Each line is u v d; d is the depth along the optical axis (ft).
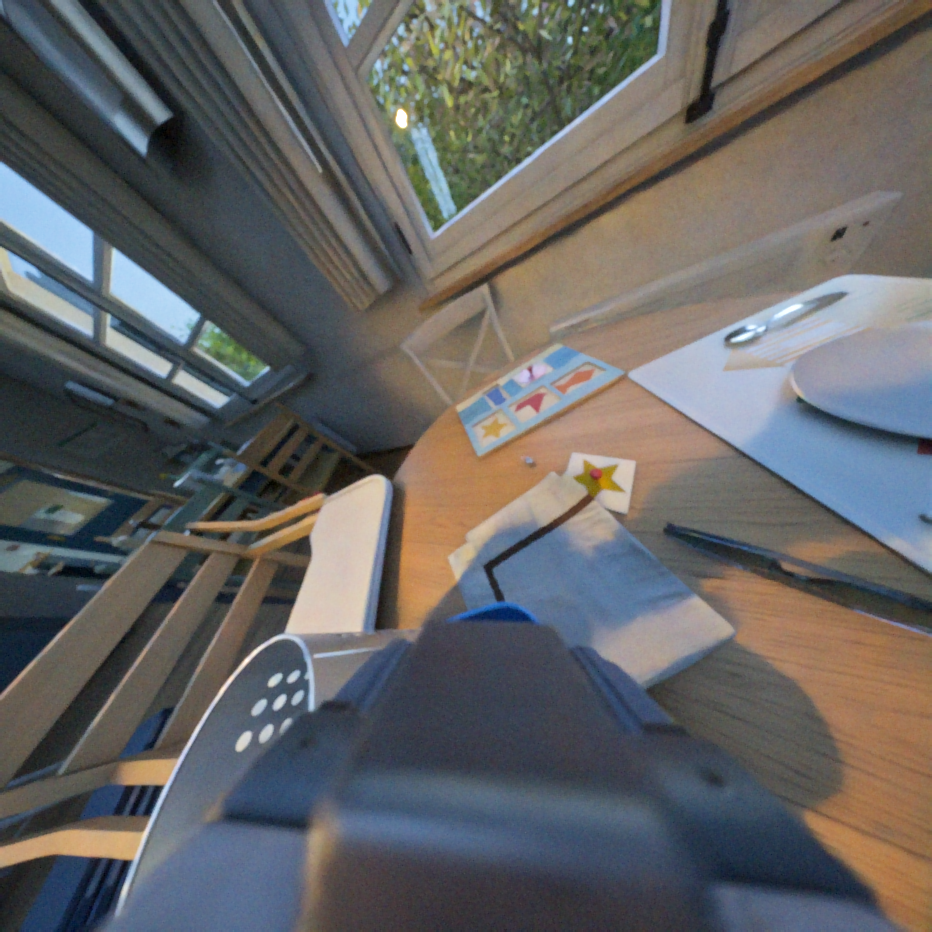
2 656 5.762
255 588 1.868
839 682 0.440
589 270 2.282
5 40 1.770
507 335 3.001
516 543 0.898
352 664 0.464
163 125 1.984
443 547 1.065
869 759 0.388
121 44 1.681
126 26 1.371
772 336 0.918
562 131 1.690
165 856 0.365
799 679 0.461
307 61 1.608
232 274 3.001
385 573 1.134
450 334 3.140
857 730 0.407
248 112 1.543
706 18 1.233
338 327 3.379
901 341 0.686
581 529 0.814
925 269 1.874
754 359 0.895
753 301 1.081
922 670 0.411
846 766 0.393
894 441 0.588
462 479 1.283
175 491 9.788
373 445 6.377
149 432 9.049
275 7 1.469
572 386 1.303
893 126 1.418
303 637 0.469
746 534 0.621
